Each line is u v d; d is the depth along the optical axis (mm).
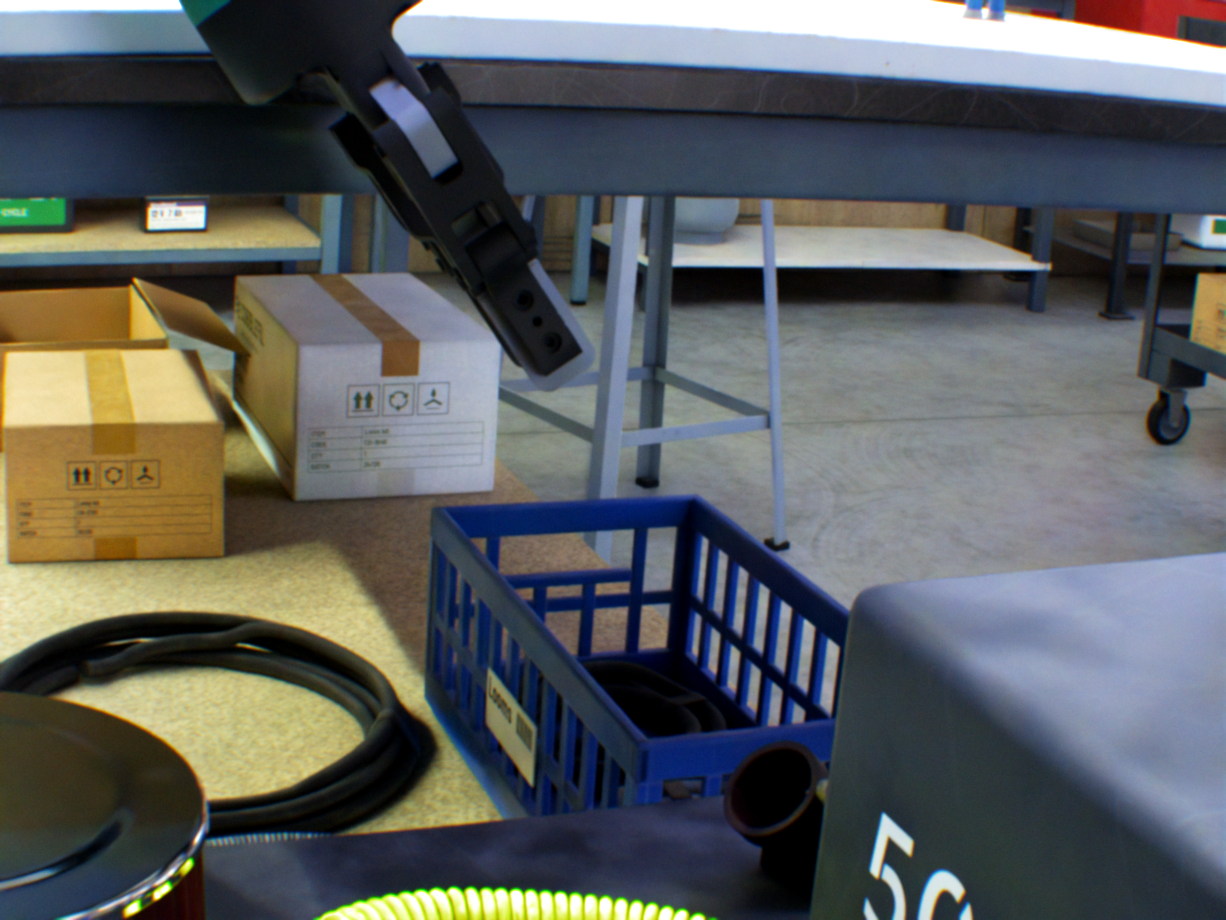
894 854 513
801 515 3055
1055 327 4771
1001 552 2937
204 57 637
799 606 1505
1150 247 5139
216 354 3835
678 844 687
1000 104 760
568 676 1298
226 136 686
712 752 1200
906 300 4958
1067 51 778
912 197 803
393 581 1995
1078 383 4156
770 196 778
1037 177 824
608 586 2030
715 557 1673
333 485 2242
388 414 2243
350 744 1595
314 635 1708
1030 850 447
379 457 2255
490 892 605
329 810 1441
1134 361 4442
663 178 758
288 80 538
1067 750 436
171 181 683
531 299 564
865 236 5083
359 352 2206
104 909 465
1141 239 5115
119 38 626
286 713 1645
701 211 4659
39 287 4380
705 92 710
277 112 691
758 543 1587
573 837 687
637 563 1704
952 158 805
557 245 4943
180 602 1882
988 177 815
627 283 2609
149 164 678
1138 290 5447
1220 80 804
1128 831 408
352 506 2231
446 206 525
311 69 544
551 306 564
